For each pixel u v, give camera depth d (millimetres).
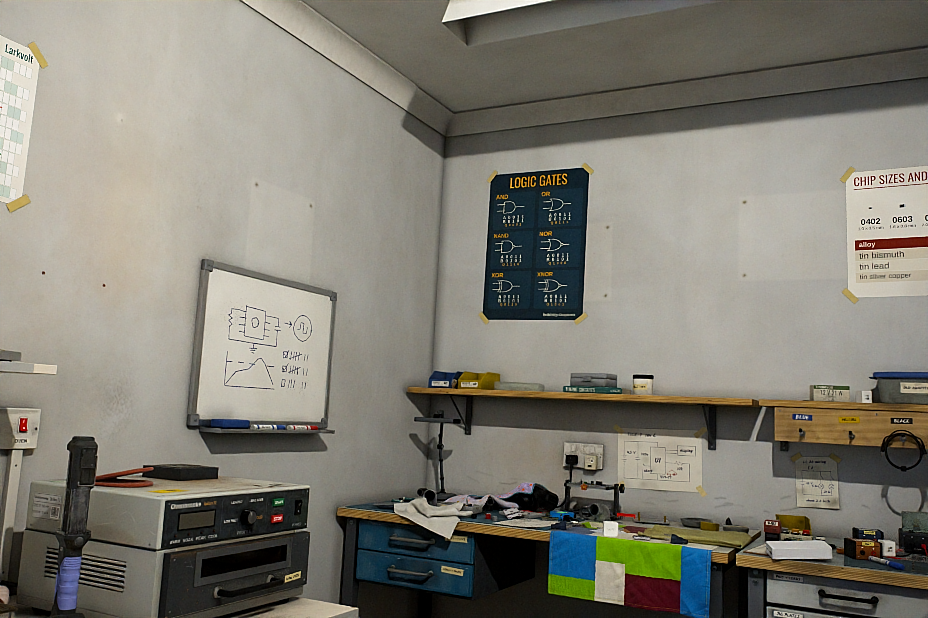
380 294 3036
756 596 2157
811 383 2708
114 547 1520
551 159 3254
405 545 2643
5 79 1762
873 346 2639
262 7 2472
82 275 1922
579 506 3008
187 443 2199
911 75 2690
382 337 3044
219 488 1691
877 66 2724
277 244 2532
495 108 3318
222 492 1621
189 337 2211
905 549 2346
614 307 3052
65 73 1890
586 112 3198
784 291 2786
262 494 1714
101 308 1967
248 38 2431
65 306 1882
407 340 3199
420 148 3309
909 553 2269
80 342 1915
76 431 1902
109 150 1994
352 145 2892
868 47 2652
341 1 2527
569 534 2371
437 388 3095
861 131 2745
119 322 2012
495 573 2669
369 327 2969
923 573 1987
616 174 3120
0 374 1743
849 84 2774
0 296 1745
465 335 3321
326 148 2759
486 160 3389
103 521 1543
